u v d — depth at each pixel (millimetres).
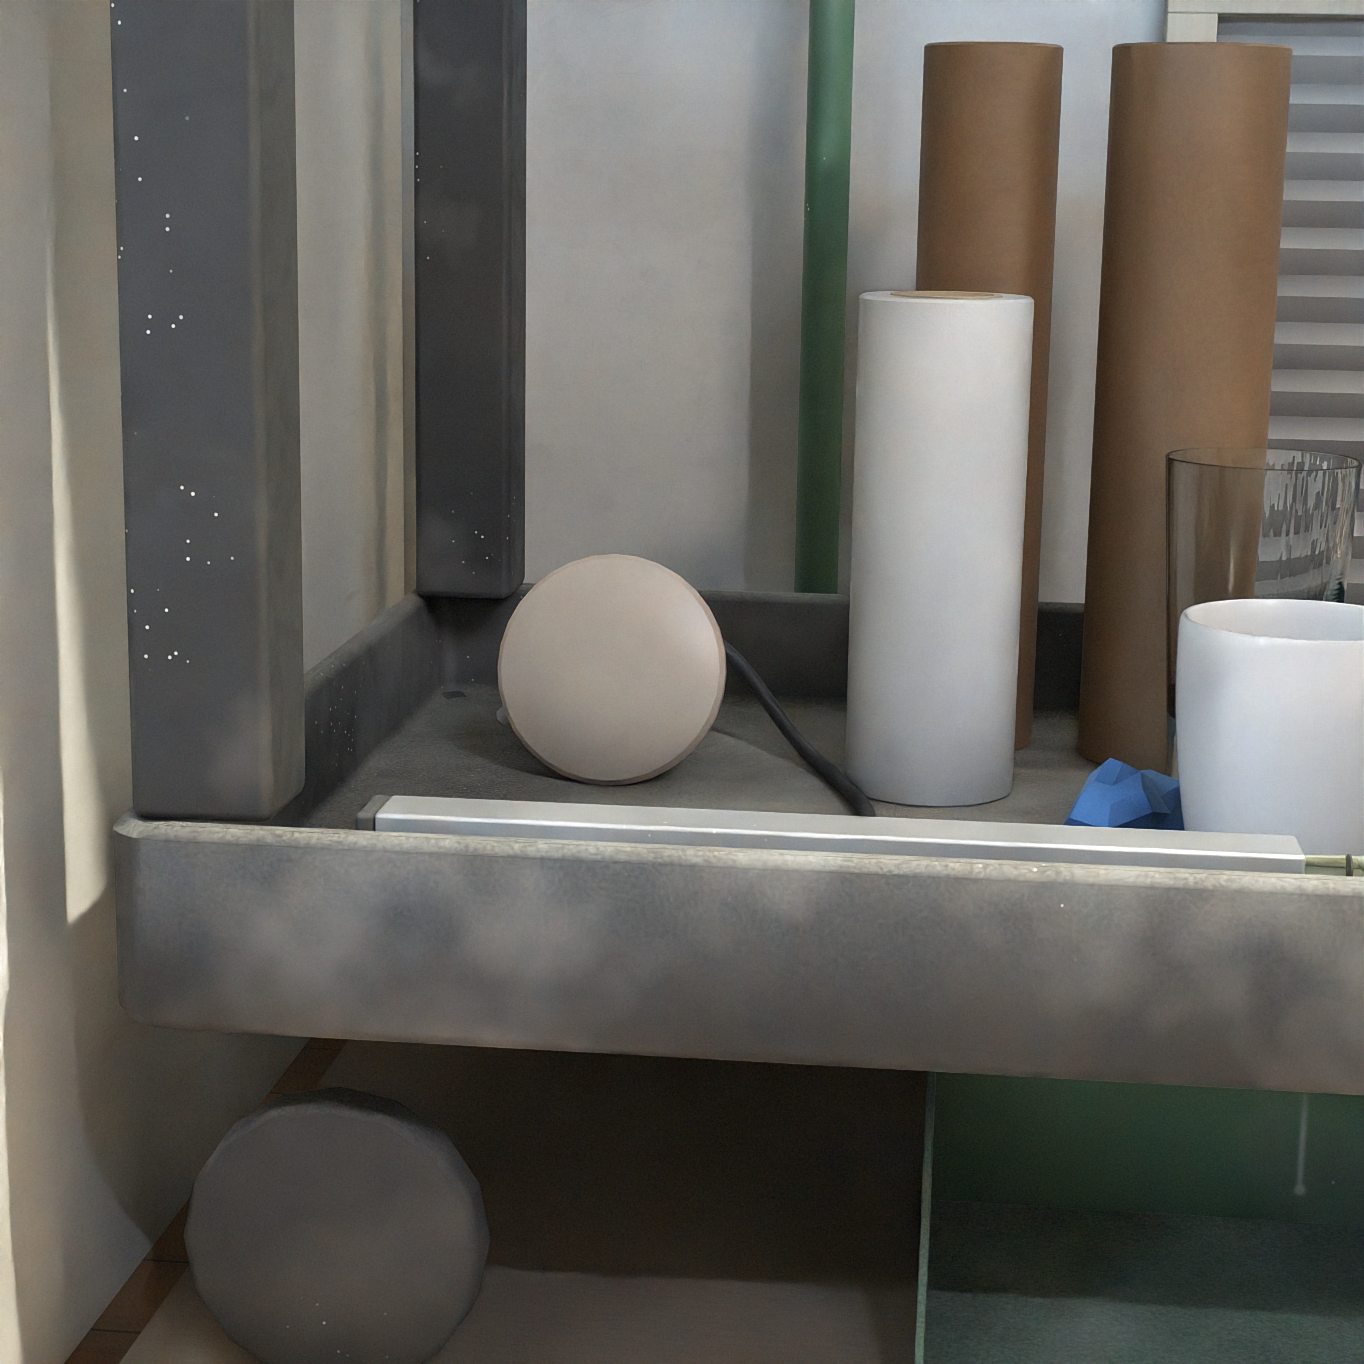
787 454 1294
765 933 741
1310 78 1217
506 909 748
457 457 1138
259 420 736
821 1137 1054
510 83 1105
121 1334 874
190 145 721
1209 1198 973
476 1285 821
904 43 1247
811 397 1212
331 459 1165
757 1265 932
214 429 737
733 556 1308
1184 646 850
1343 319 1225
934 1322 882
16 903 792
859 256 1270
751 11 1252
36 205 786
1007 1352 860
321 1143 813
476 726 1135
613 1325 882
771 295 1279
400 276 1292
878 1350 867
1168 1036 734
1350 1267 931
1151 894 726
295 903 755
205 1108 1006
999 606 998
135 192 725
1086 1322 884
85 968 858
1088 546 1083
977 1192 983
